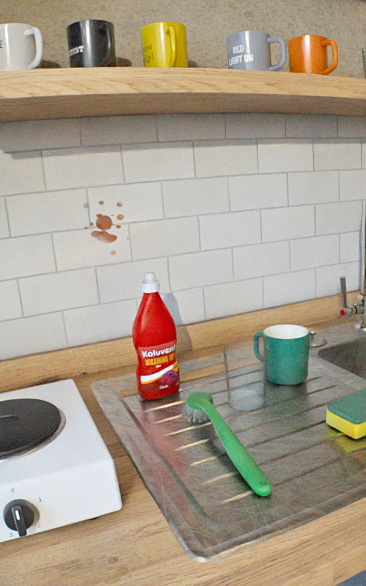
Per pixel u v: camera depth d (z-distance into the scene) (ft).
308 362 2.740
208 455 2.083
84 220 2.902
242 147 3.198
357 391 2.550
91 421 1.956
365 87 2.658
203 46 2.952
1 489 1.528
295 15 3.146
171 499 1.768
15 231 2.757
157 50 2.401
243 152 3.210
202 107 2.770
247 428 2.274
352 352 3.293
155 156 2.981
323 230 3.617
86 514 1.637
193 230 3.198
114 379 2.944
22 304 2.869
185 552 1.495
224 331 3.422
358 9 3.333
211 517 1.677
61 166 2.775
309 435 2.165
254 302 3.516
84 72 2.054
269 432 2.228
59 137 2.729
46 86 2.006
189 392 2.736
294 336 2.847
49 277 2.897
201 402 2.319
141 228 3.055
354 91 2.633
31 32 2.076
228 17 2.967
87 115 2.698
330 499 1.672
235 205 3.276
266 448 2.096
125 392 2.772
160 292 3.206
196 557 1.458
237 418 2.390
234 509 1.709
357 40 3.391
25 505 1.514
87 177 2.849
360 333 3.393
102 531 1.623
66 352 3.003
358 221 3.736
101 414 2.521
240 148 3.194
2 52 2.097
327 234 3.647
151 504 1.758
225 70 2.306
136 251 3.077
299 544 1.479
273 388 2.672
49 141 2.712
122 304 3.123
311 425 2.240
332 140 3.469
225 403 2.552
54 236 2.853
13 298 2.840
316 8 3.196
